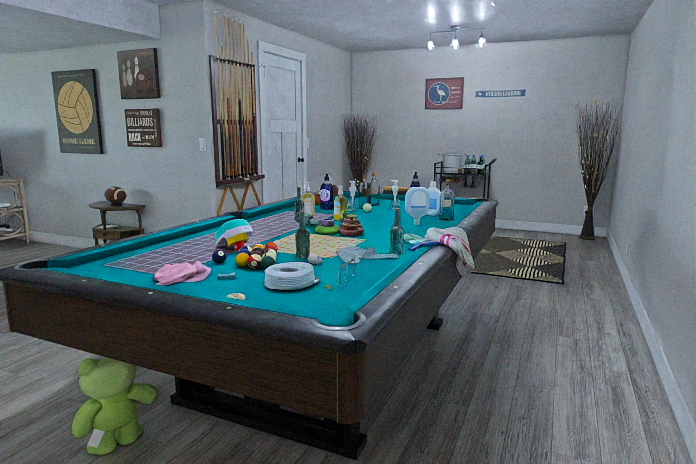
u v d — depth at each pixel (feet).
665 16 11.086
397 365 4.752
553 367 8.555
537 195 19.834
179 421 6.938
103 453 6.189
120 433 6.371
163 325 4.535
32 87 16.538
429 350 9.198
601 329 10.195
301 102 18.317
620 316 10.911
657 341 8.740
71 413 7.124
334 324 4.300
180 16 13.454
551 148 19.294
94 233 15.434
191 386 7.452
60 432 6.677
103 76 15.077
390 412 7.176
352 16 15.015
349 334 3.784
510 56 19.300
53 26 12.286
